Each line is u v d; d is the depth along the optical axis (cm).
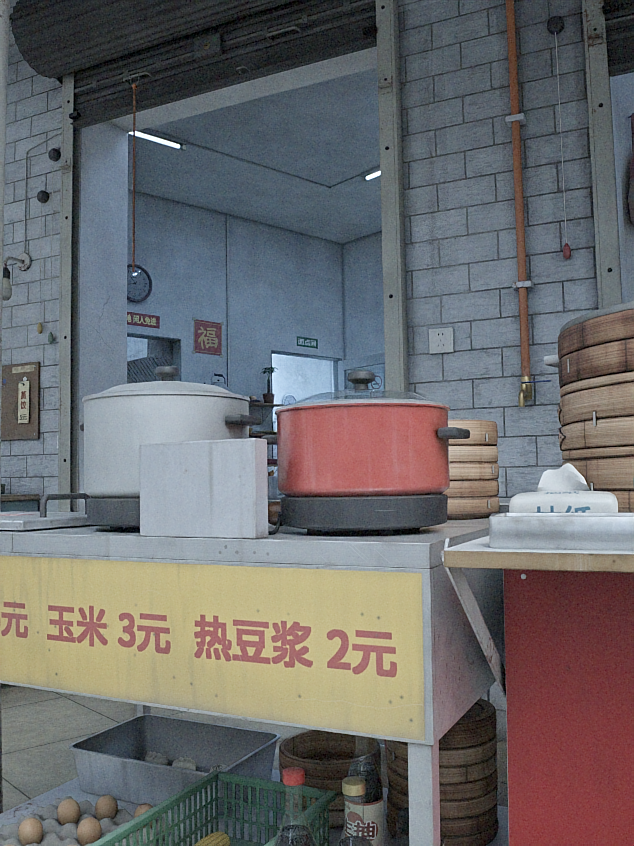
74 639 114.3
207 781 144.3
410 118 270.9
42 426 340.2
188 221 693.0
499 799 201.5
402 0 274.3
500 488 251.3
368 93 496.4
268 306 749.0
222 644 103.0
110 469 118.0
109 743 179.9
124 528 129.6
